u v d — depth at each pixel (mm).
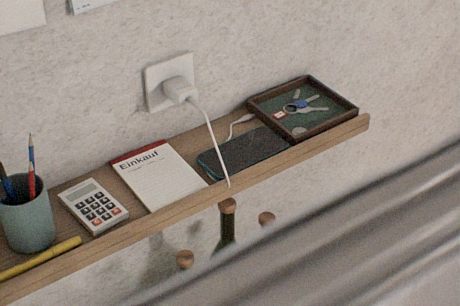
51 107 995
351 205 266
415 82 1542
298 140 1142
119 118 1083
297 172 1455
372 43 1370
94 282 1257
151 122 1128
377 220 266
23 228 930
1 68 915
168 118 1146
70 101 1010
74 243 962
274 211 1483
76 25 947
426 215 261
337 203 276
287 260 245
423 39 1469
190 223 1332
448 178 282
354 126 1181
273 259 244
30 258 941
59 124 1020
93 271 1239
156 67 1060
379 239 251
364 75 1412
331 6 1238
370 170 1632
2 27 879
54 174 1065
